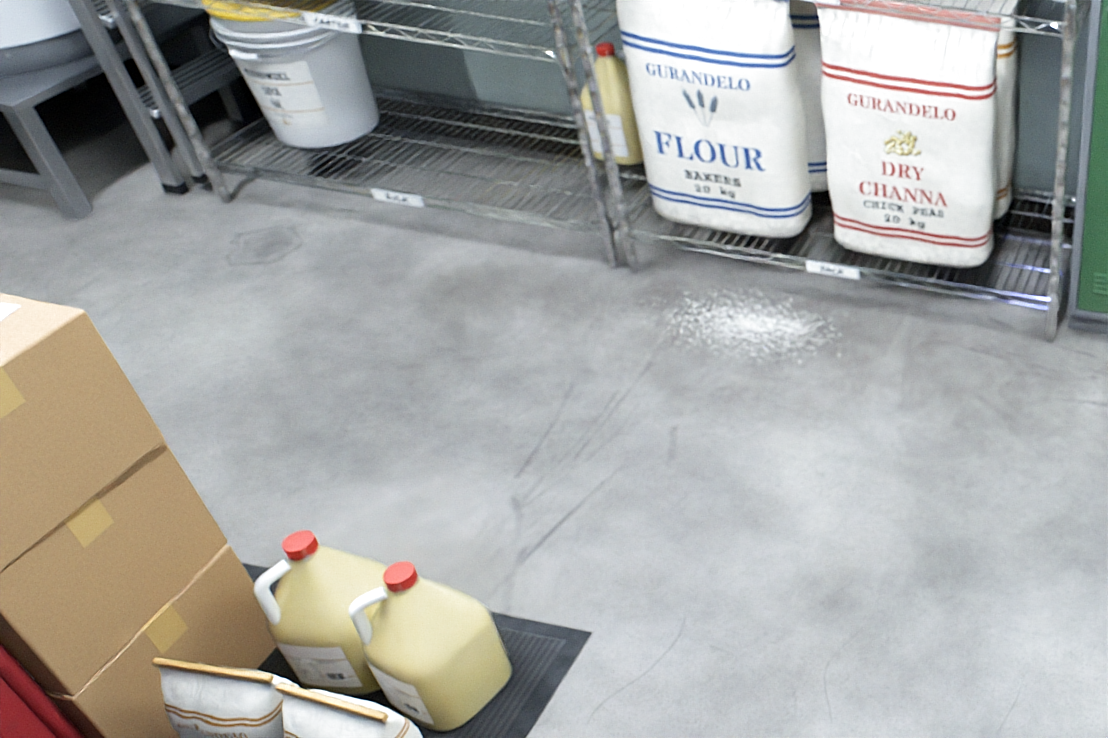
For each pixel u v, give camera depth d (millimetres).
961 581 2108
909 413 2455
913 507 2243
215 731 1573
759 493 2241
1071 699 1929
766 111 2483
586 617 1983
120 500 1553
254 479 2169
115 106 3191
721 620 2000
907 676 1940
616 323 2616
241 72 2744
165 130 3113
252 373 2395
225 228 2785
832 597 2057
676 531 2149
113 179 2912
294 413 2313
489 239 2834
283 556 2034
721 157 2565
